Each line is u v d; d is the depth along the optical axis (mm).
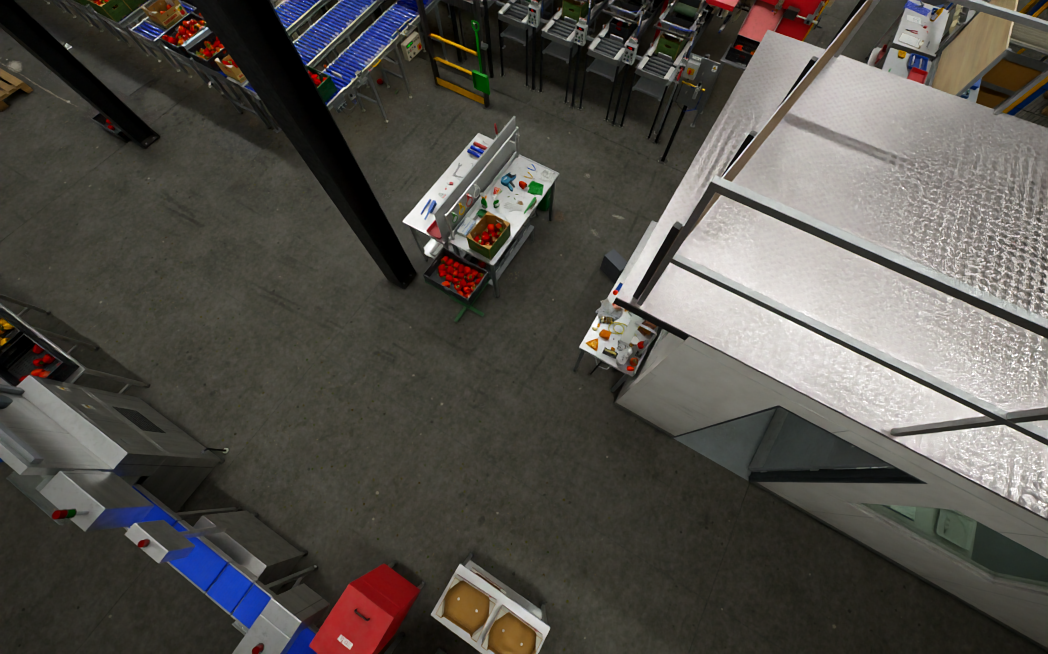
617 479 4394
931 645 3862
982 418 1806
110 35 7025
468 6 5231
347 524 4209
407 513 4252
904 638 3881
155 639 3831
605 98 6550
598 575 4056
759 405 2760
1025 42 5353
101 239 5478
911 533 3284
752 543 4174
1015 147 3055
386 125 6293
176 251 5418
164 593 3969
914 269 1367
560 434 4567
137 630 3856
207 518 3564
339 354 4898
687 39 5138
